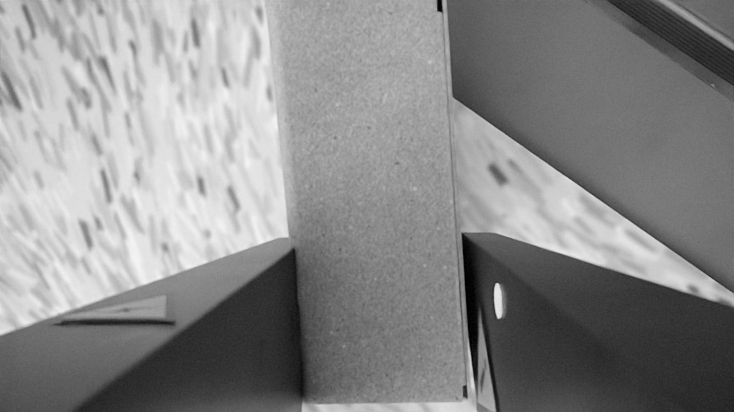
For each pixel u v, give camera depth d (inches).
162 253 6.95
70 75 6.83
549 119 6.18
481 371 3.55
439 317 3.74
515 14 6.09
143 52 6.66
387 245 3.73
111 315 1.98
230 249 6.82
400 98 3.60
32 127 6.98
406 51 3.56
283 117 3.73
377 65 3.59
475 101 6.26
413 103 3.59
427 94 3.57
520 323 2.46
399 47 3.56
